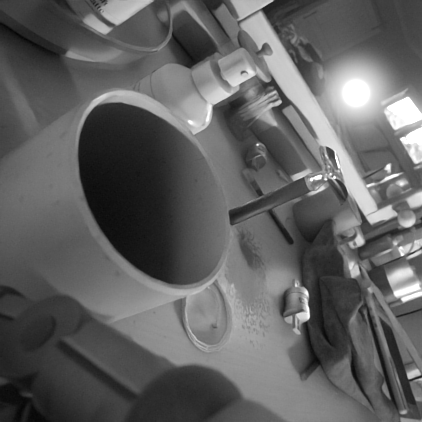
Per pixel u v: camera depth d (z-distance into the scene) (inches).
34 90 7.37
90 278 3.30
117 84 10.54
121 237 6.48
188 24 16.08
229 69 6.68
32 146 3.69
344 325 15.74
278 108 25.46
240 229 13.99
